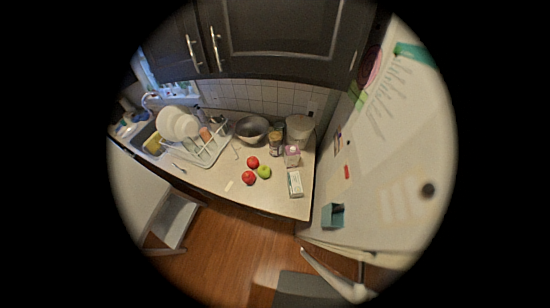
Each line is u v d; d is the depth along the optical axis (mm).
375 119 231
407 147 134
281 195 544
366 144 257
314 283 765
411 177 117
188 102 881
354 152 313
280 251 992
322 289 718
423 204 87
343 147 402
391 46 162
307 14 180
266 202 518
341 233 261
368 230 172
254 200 521
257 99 744
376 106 230
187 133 617
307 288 735
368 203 199
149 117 1012
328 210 323
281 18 196
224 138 775
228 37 246
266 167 573
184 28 223
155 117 998
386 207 149
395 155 158
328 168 532
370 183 211
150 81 809
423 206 86
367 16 154
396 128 162
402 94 148
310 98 655
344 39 201
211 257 882
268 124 730
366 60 280
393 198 140
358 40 192
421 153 107
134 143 787
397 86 160
